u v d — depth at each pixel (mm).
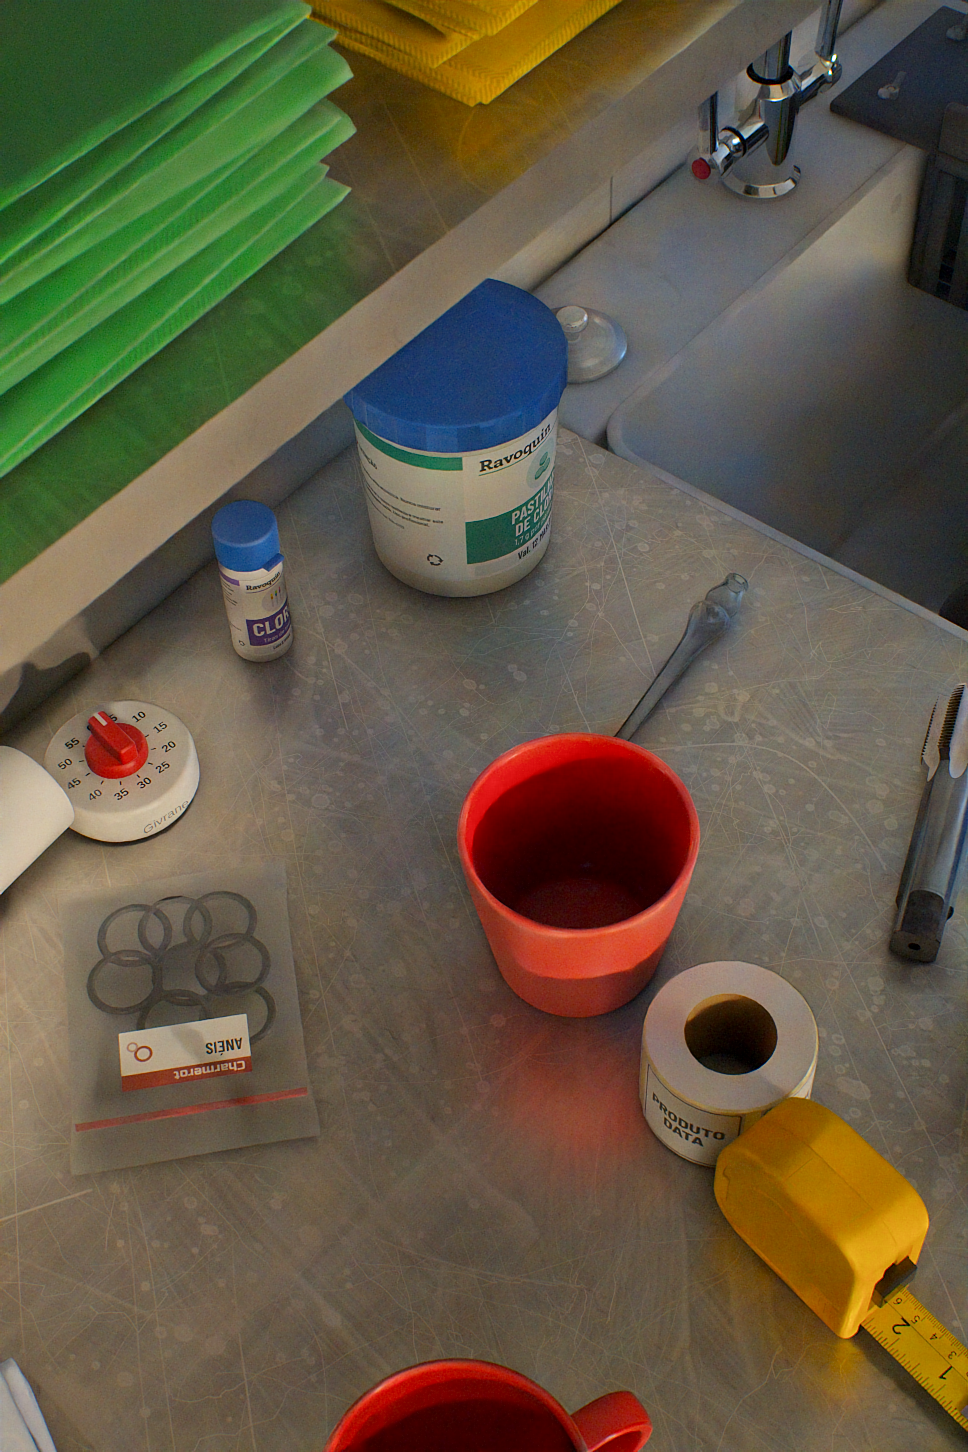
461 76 686
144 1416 835
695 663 1080
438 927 980
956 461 1637
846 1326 836
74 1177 903
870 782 1028
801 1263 837
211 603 1114
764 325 1323
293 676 1080
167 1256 879
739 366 1321
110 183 570
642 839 952
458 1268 873
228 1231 885
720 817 1017
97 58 598
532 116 680
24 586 561
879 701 1061
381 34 691
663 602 1107
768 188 1349
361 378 644
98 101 585
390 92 691
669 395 1263
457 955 970
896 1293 826
